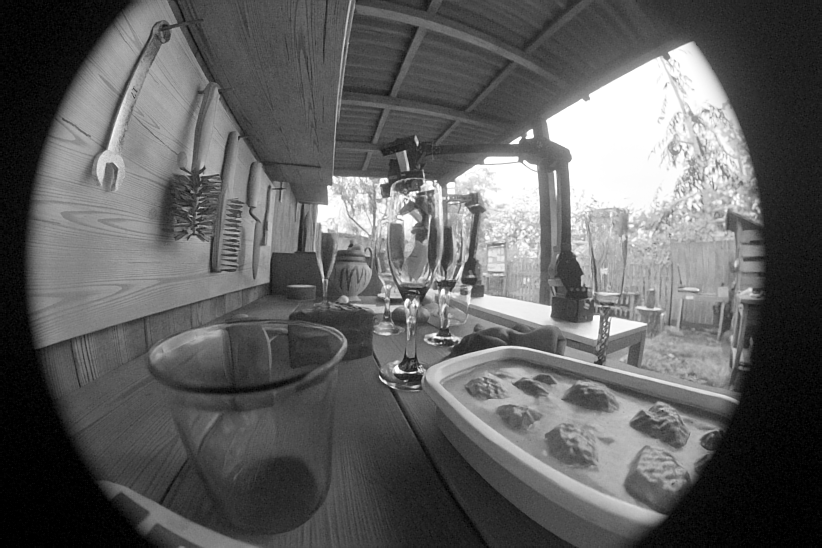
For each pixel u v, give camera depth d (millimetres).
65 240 80
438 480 98
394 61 1206
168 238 229
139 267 177
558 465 71
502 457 76
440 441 130
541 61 1065
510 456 73
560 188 586
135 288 170
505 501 78
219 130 321
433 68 1254
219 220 349
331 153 594
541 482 58
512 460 71
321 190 1188
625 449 66
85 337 106
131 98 113
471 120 1719
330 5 189
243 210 490
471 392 146
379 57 1151
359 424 147
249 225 540
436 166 2997
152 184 186
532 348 218
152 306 198
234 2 154
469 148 685
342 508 78
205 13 154
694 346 1524
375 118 1803
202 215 254
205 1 137
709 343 1477
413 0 767
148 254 192
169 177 216
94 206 108
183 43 159
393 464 110
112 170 123
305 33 228
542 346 212
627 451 64
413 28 954
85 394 81
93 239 111
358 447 123
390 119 1834
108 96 90
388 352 298
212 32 188
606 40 767
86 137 82
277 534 57
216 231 348
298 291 689
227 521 55
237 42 218
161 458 73
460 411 108
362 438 132
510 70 1195
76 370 88
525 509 67
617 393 116
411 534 65
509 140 1863
